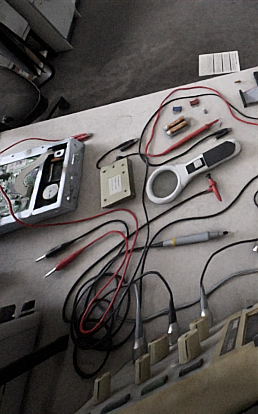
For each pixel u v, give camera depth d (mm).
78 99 1399
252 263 315
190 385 160
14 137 445
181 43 1690
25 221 334
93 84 1470
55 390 252
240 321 235
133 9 1983
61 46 1644
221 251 324
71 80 1497
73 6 1826
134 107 480
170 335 254
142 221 350
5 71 970
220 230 340
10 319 260
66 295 300
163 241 328
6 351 238
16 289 305
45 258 325
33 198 340
